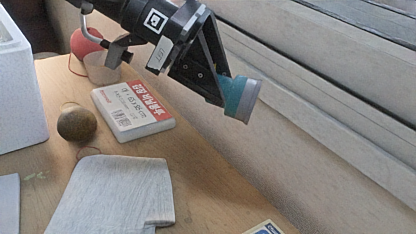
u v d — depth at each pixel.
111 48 0.488
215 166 0.755
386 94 0.473
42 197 0.664
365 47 0.480
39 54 1.646
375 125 0.478
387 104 0.475
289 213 0.679
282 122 0.628
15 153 0.756
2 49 0.660
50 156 0.754
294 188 0.648
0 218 0.602
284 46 0.600
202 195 0.689
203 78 0.468
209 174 0.735
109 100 0.877
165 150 0.788
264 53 0.619
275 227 0.636
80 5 0.425
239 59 0.669
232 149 0.784
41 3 1.821
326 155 0.564
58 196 0.668
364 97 0.502
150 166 0.703
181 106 0.931
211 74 0.463
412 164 0.450
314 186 0.604
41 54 1.647
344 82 0.522
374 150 0.477
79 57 1.078
